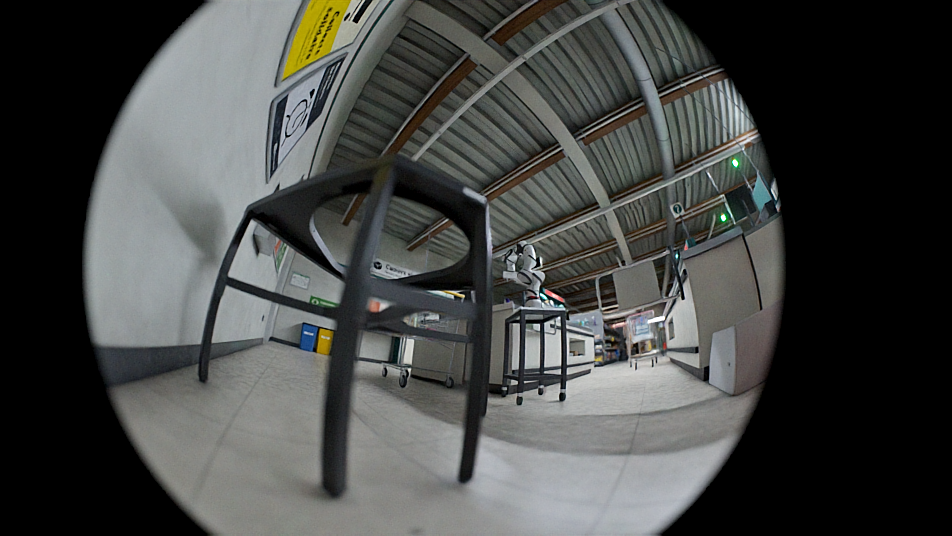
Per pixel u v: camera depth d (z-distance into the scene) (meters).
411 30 1.711
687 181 2.438
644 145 2.442
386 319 0.630
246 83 0.330
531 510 0.187
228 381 0.563
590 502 0.150
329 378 0.299
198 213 0.430
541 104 2.031
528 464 0.388
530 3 0.938
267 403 0.555
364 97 2.752
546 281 9.074
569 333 2.679
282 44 0.334
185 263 0.413
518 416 0.928
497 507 0.217
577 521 0.112
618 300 1.228
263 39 0.233
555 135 2.406
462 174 4.212
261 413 0.449
